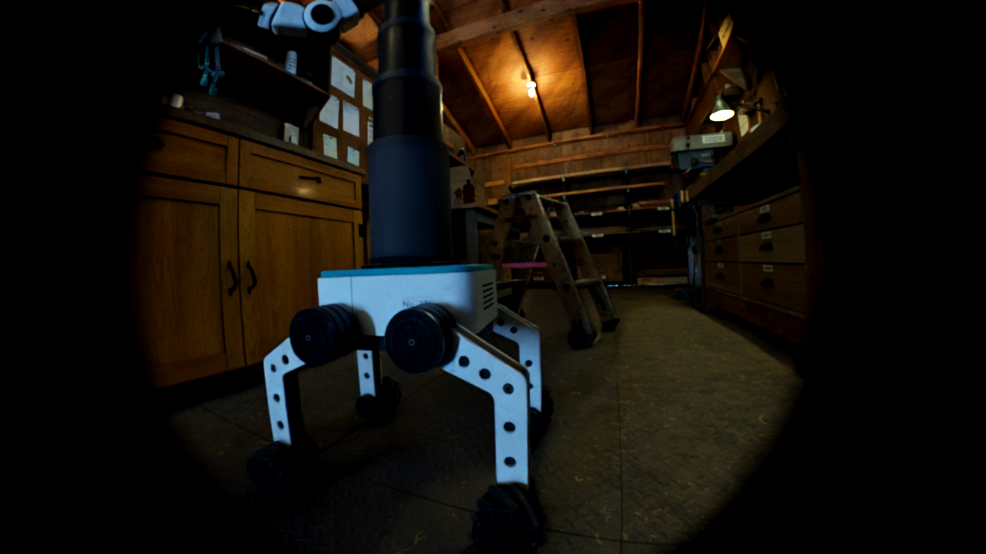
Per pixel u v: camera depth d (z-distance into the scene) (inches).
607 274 165.80
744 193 73.86
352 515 17.93
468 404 34.66
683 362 43.23
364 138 84.82
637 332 63.92
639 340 57.51
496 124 190.18
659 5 105.84
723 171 56.29
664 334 60.45
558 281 58.84
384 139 21.12
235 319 36.25
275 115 59.58
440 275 18.72
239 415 31.34
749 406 27.64
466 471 22.68
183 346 30.47
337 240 52.94
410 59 21.94
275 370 20.17
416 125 21.64
